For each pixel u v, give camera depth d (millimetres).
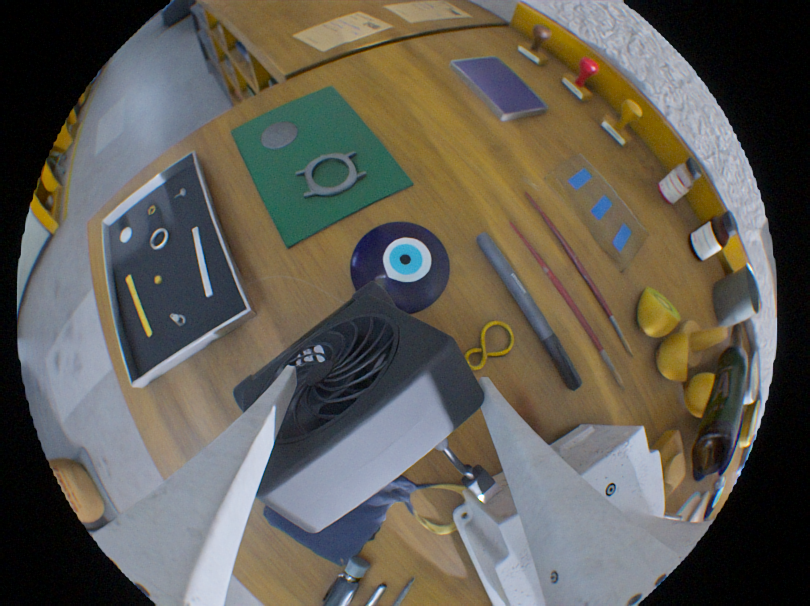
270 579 184
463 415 122
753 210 183
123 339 210
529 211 271
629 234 272
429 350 117
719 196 245
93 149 1299
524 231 266
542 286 255
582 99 317
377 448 110
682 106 226
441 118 291
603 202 277
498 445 107
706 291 274
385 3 359
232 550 59
